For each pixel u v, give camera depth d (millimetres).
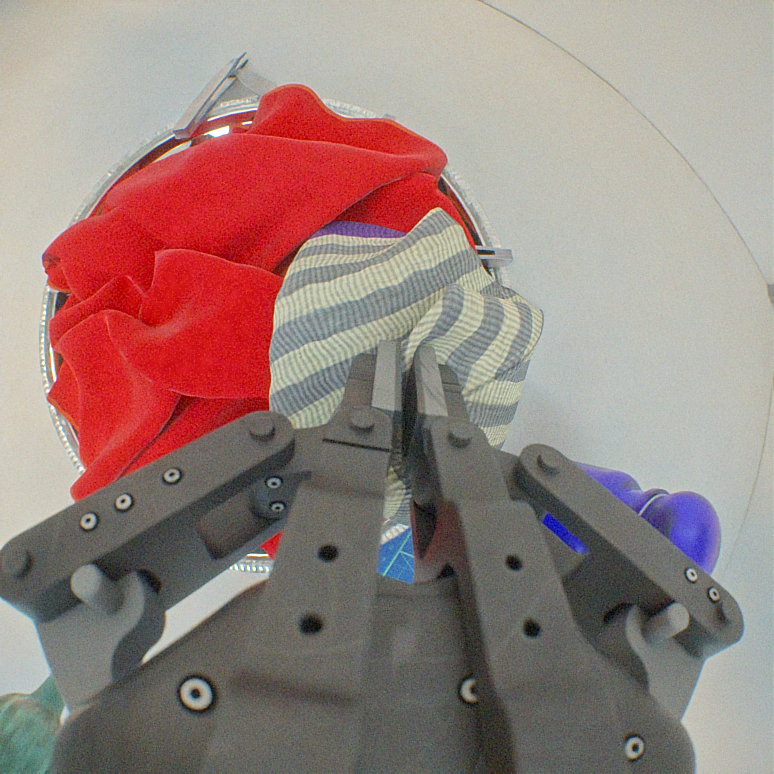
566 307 226
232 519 60
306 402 106
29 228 138
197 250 121
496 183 215
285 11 176
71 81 132
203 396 107
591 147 240
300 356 103
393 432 73
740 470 311
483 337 104
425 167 138
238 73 154
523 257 218
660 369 253
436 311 91
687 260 272
